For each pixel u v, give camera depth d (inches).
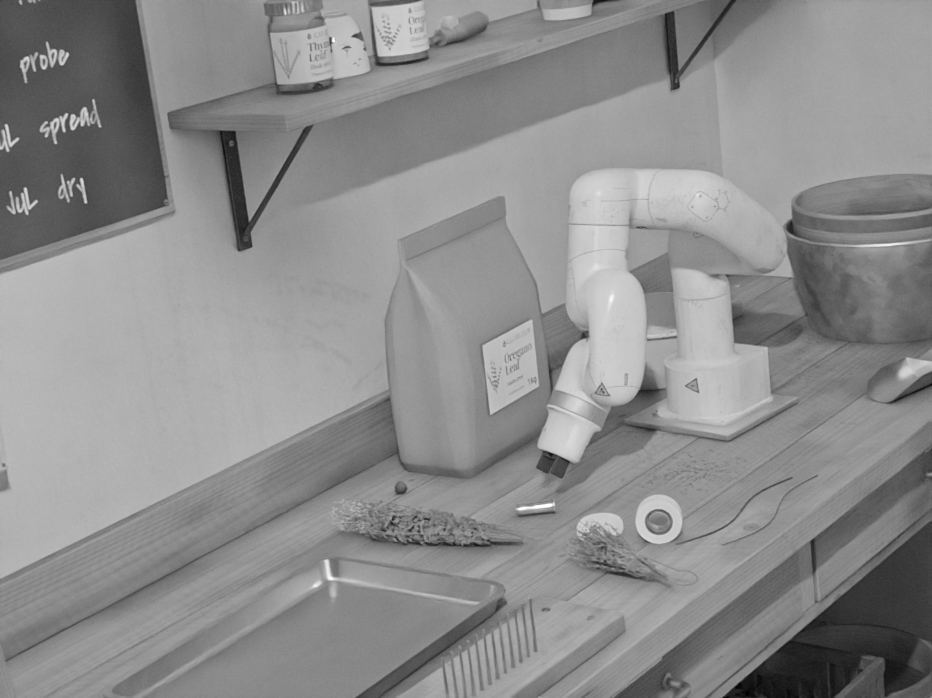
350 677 85.12
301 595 94.04
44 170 91.02
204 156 99.97
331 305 108.73
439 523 97.97
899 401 111.97
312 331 107.65
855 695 117.50
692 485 102.90
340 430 108.71
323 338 108.42
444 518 98.33
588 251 100.10
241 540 102.51
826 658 122.36
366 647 87.86
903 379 114.68
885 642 136.53
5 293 90.58
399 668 83.20
